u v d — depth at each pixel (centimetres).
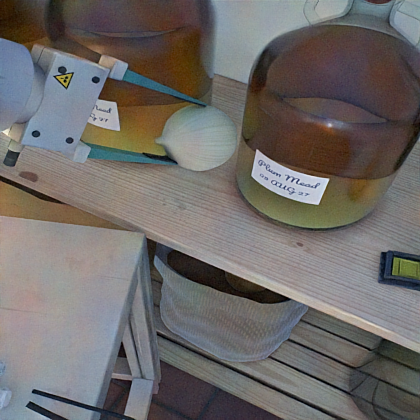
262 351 99.1
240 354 99.6
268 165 55.1
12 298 52.5
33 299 52.5
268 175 56.3
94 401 46.7
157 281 119.0
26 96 37.2
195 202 65.6
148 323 73.8
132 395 96.6
